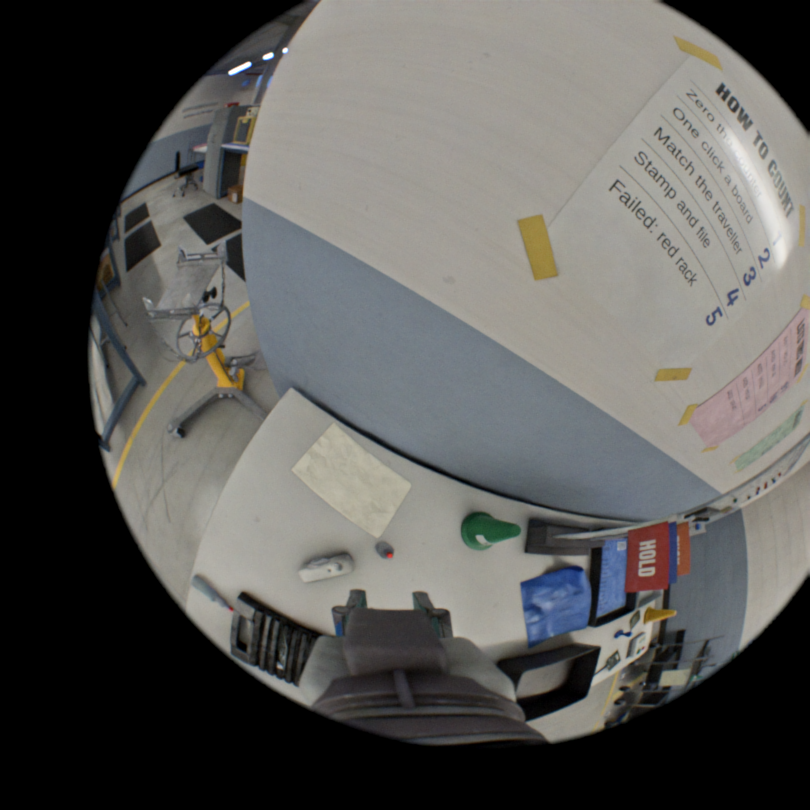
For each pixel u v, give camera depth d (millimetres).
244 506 176
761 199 52
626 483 394
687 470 336
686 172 81
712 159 61
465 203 143
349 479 336
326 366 316
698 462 309
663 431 259
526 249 157
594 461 339
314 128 97
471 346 229
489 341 221
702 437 253
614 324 180
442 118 100
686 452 289
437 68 69
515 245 158
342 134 106
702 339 159
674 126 60
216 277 913
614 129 83
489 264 172
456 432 347
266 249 190
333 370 318
